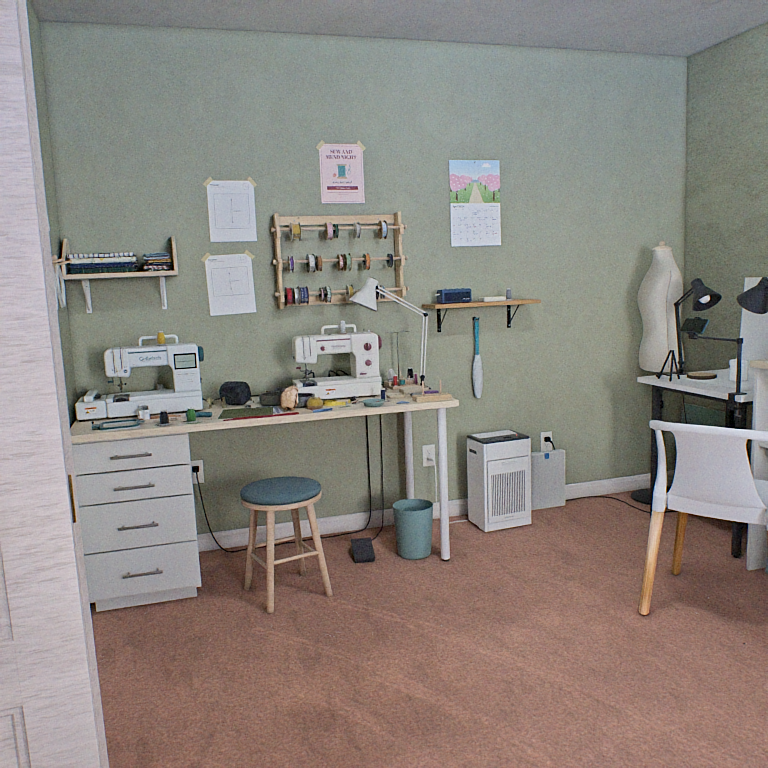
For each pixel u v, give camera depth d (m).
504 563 3.206
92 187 3.162
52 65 3.052
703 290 3.427
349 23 3.219
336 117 3.426
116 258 3.045
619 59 3.809
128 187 3.204
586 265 3.917
